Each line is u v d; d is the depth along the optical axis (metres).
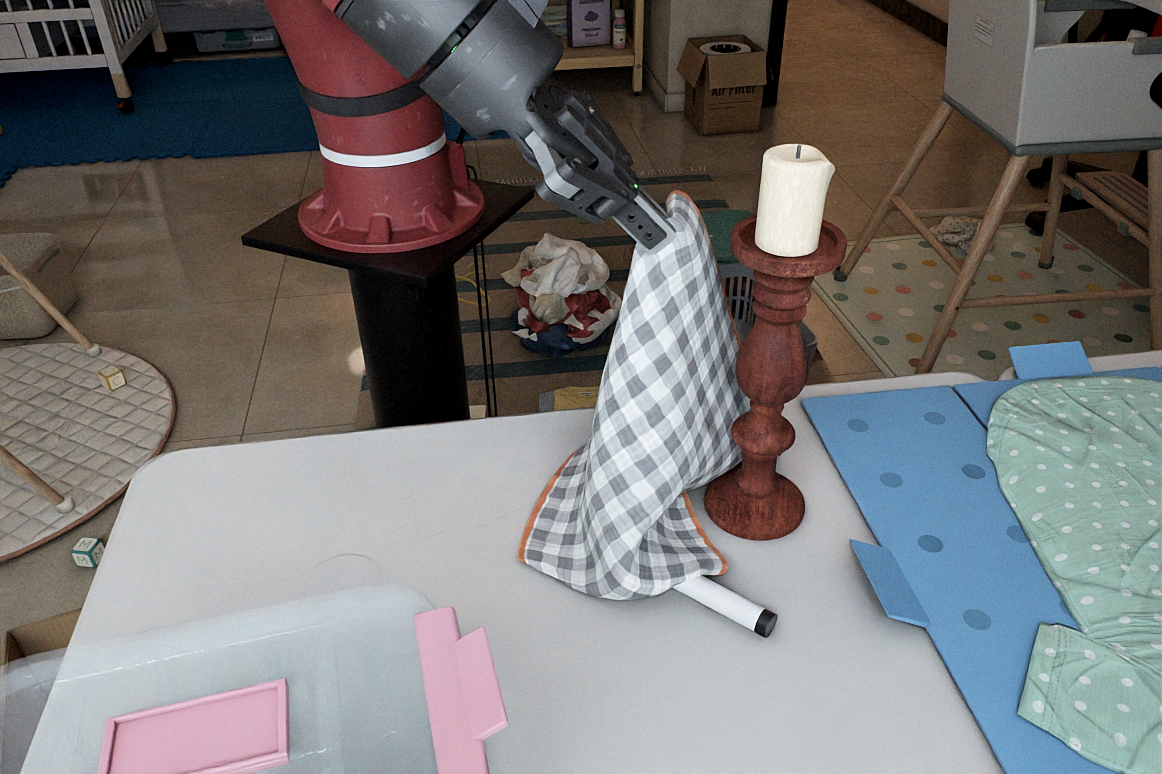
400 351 1.090
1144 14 2.666
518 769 0.530
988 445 0.745
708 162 3.217
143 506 0.717
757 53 3.288
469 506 0.711
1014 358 0.837
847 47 4.347
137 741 0.414
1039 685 0.558
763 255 0.554
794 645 0.599
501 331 2.318
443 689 0.428
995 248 2.652
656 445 0.603
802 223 0.549
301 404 2.086
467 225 1.006
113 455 1.912
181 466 0.755
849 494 0.716
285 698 0.427
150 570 0.661
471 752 0.401
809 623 0.613
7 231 2.846
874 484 0.715
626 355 0.601
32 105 3.796
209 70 4.160
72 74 4.141
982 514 0.686
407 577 0.652
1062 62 1.769
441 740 0.406
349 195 0.973
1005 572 0.638
